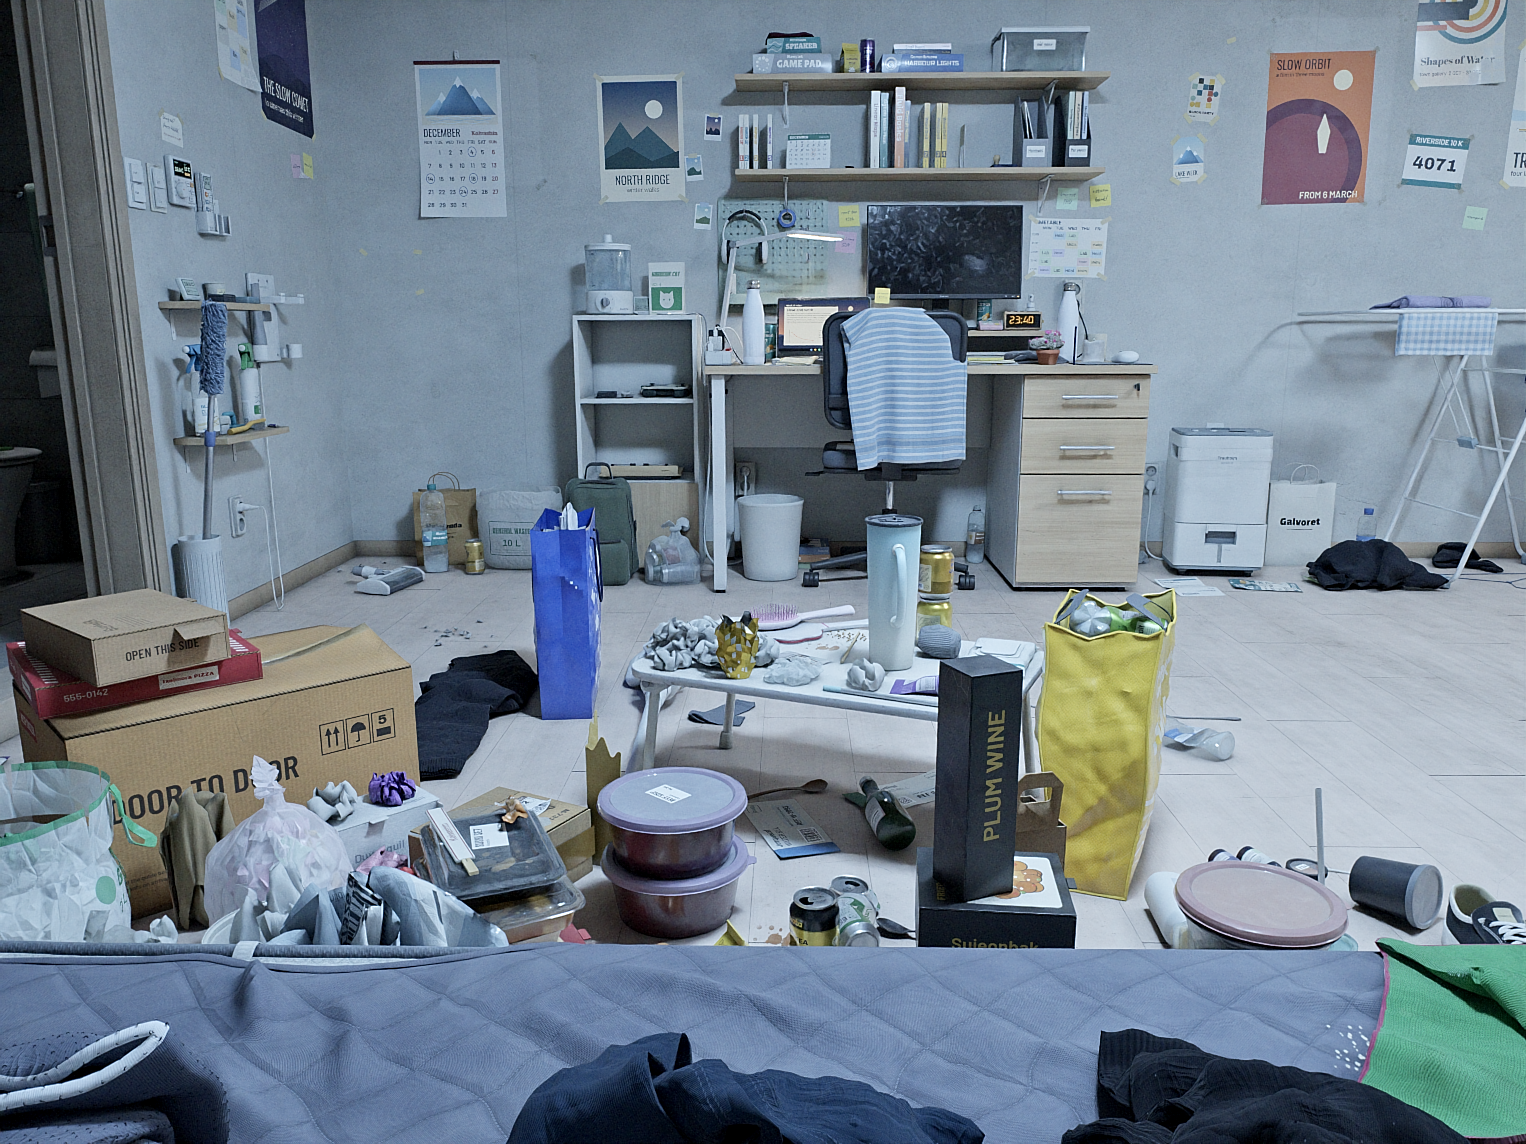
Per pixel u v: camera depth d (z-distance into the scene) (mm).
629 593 3722
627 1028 944
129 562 2920
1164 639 1714
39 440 4285
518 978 1018
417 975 1030
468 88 3989
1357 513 4234
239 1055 913
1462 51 3884
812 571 3807
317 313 4011
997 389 4002
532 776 2197
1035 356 3675
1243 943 1318
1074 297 3835
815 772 2212
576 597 2468
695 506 3963
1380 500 4222
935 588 2045
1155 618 1770
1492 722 2476
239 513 3415
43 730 1675
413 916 1249
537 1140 731
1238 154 3975
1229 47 3902
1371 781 2157
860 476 4250
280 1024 952
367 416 4246
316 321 4003
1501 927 1461
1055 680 1757
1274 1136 684
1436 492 4210
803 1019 953
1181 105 3946
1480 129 3938
